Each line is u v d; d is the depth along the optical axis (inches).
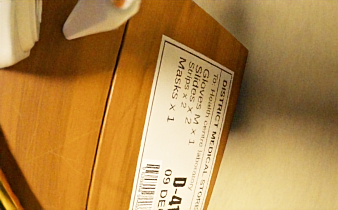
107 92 6.39
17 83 4.78
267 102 8.97
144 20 6.61
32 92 5.10
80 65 5.78
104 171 6.78
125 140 7.01
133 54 6.63
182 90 7.91
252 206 8.60
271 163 8.26
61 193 6.04
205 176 9.52
